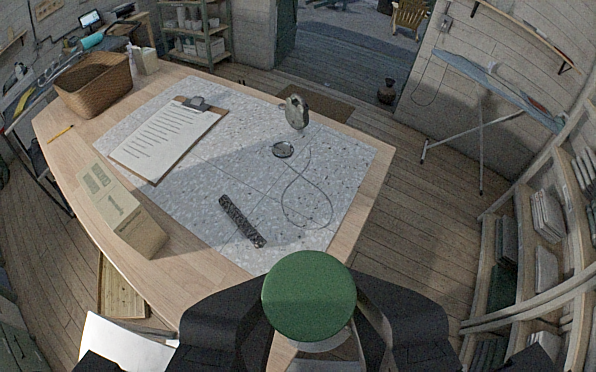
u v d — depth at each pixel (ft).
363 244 4.686
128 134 1.970
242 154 1.924
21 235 3.455
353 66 9.584
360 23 14.487
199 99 2.225
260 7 6.757
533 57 3.717
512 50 4.002
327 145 2.074
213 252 1.411
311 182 1.795
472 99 5.540
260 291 0.294
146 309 3.368
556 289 1.794
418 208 5.341
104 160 1.758
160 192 1.625
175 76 2.667
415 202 5.443
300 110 1.948
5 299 1.852
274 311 0.228
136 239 1.141
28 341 1.691
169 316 1.129
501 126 5.477
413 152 6.535
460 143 6.637
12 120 1.927
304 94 7.743
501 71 4.544
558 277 2.458
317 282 0.243
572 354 0.841
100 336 1.296
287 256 0.261
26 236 3.505
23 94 2.399
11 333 1.261
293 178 1.819
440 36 4.917
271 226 1.559
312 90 7.981
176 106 2.232
